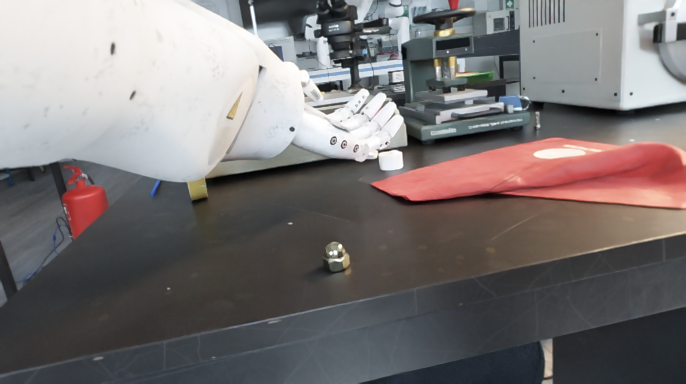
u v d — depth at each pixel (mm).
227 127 253
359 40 3837
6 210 4010
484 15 6776
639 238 296
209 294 295
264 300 278
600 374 840
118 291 317
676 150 384
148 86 157
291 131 358
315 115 399
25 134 111
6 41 87
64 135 127
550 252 293
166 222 462
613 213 341
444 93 737
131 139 171
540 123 730
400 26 3622
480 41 1276
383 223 381
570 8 762
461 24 7212
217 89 209
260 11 6551
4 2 84
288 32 6690
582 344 878
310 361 272
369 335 275
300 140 389
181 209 502
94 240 434
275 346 265
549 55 836
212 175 600
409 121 735
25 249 2875
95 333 266
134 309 288
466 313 284
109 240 429
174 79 174
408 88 863
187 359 254
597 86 731
